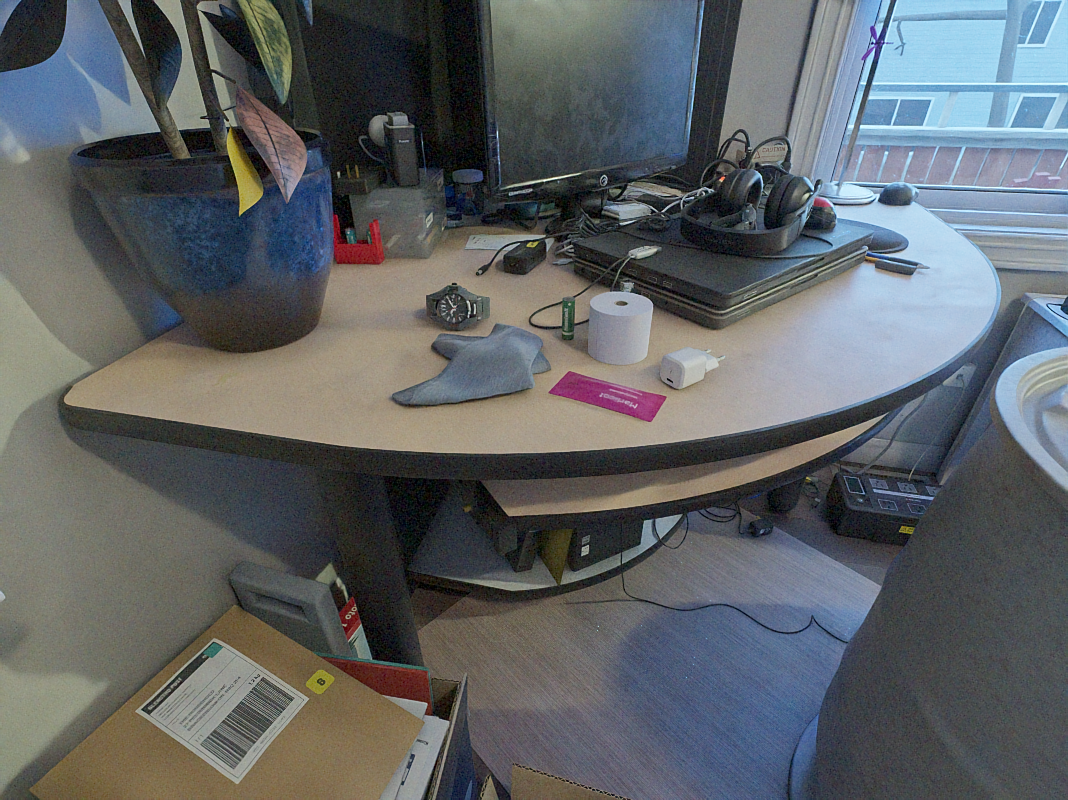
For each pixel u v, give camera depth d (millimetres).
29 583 559
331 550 1128
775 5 1086
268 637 701
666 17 899
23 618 557
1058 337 1144
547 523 562
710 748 952
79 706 628
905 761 590
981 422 1387
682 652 1102
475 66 1194
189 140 623
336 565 1156
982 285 756
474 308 641
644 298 585
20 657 559
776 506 1406
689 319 673
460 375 535
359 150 905
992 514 493
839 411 503
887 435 1538
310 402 525
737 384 545
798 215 709
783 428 485
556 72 806
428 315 661
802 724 984
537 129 824
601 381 539
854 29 1114
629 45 873
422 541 1226
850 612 1175
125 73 592
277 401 527
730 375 560
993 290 741
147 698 619
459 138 1285
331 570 1138
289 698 643
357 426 491
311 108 774
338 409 514
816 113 1157
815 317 674
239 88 464
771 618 1164
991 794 494
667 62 940
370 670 715
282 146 477
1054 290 1246
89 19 550
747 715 998
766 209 761
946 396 1438
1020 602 455
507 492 592
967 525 521
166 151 612
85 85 554
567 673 1068
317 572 1086
